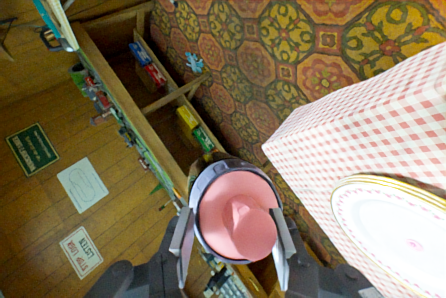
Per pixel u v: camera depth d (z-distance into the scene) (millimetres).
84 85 2051
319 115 377
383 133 262
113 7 1971
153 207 2229
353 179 302
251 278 1800
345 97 367
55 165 2104
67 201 2028
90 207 2065
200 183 161
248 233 116
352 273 92
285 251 108
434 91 204
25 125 2149
